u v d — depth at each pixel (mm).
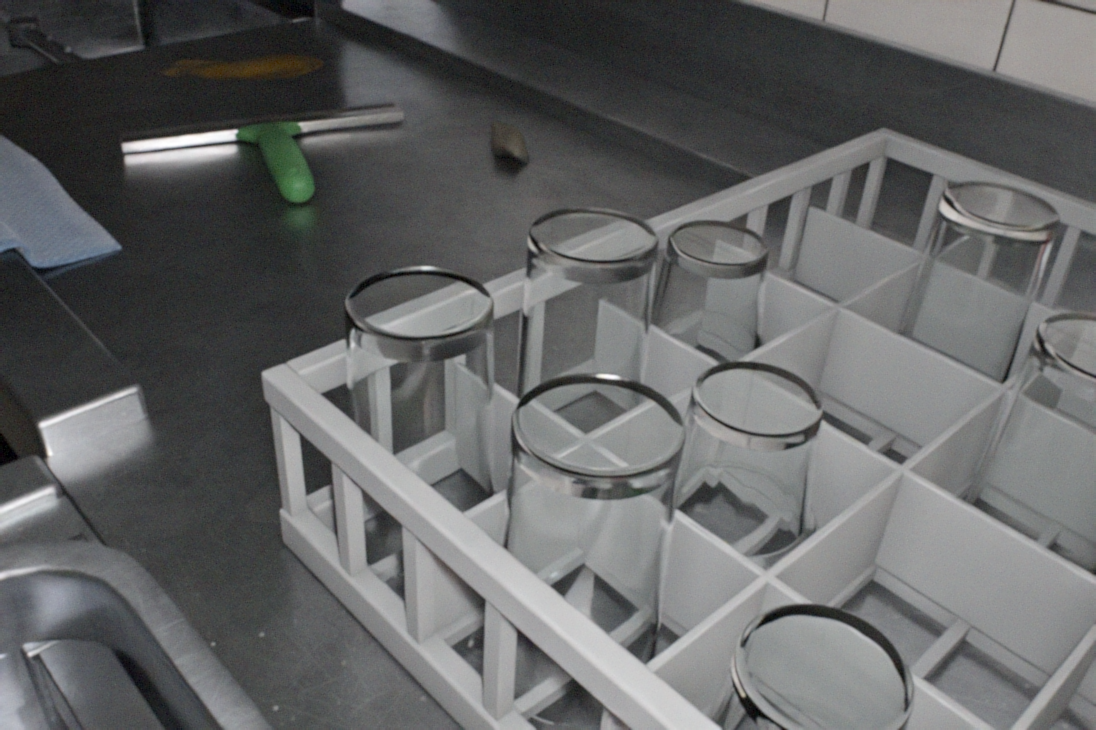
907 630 453
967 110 784
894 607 464
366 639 434
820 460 471
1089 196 737
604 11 1030
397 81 1039
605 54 1050
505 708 377
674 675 356
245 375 592
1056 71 741
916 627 455
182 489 507
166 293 665
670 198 831
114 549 469
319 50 1115
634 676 302
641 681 300
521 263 724
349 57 1098
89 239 717
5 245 656
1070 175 742
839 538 415
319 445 404
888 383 546
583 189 836
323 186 816
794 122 908
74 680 459
